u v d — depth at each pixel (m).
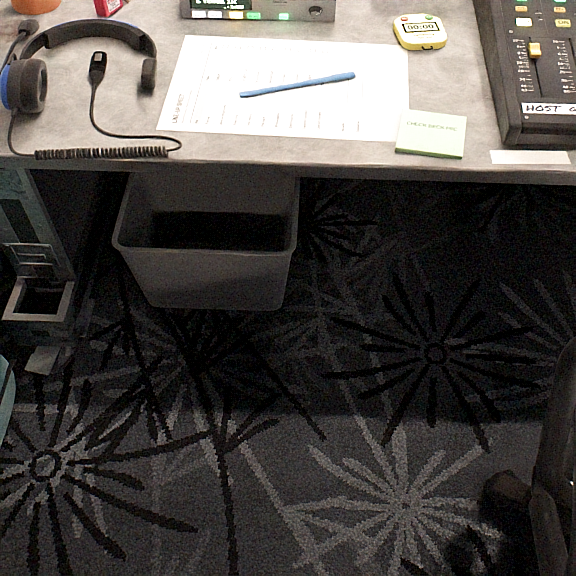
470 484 1.350
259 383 1.483
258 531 1.292
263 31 1.204
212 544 1.277
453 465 1.374
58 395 1.462
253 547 1.274
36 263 1.332
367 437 1.409
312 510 1.317
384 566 1.255
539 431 1.420
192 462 1.374
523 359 1.525
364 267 1.681
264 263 1.407
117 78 1.120
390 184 1.857
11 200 1.183
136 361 1.515
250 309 1.590
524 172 0.994
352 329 1.570
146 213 1.590
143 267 1.440
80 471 1.360
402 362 1.518
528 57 1.076
